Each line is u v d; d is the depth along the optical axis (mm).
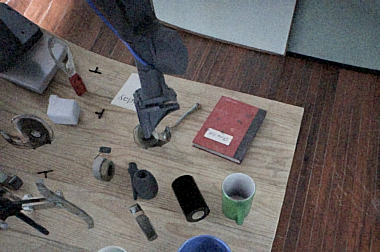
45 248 662
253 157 804
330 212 1635
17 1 2051
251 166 792
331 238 1571
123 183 744
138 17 556
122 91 869
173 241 691
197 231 705
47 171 738
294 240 1552
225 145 791
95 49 2019
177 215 718
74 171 749
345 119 1929
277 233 1561
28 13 2036
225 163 790
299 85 2031
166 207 725
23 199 548
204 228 709
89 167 757
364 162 1794
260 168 791
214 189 755
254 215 733
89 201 717
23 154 758
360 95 2032
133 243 682
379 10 1850
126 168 763
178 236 696
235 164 791
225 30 2072
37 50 873
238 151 786
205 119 848
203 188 754
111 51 2029
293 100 1966
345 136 1869
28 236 671
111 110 839
